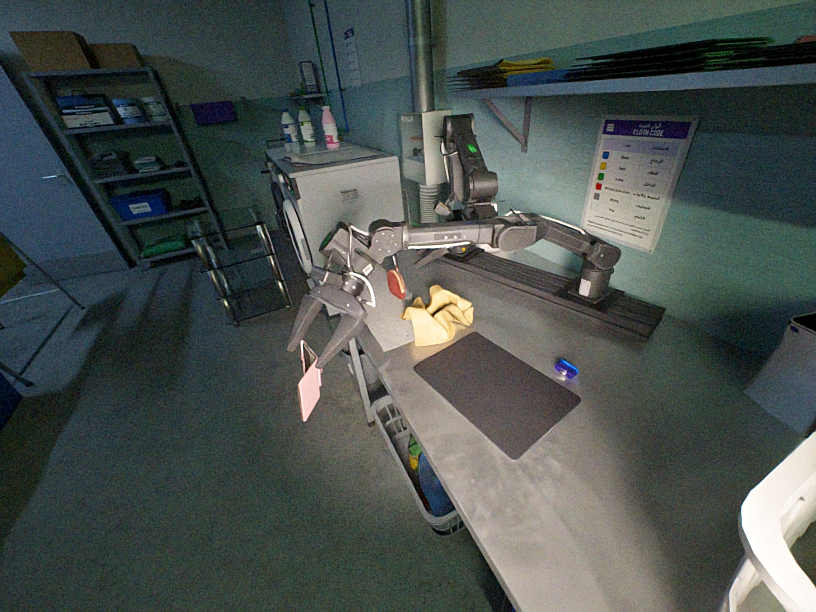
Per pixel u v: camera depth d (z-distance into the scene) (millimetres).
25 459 1696
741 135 652
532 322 891
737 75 463
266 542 1285
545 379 715
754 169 650
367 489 1427
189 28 3250
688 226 781
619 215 917
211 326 2600
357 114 2482
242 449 1643
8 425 1900
